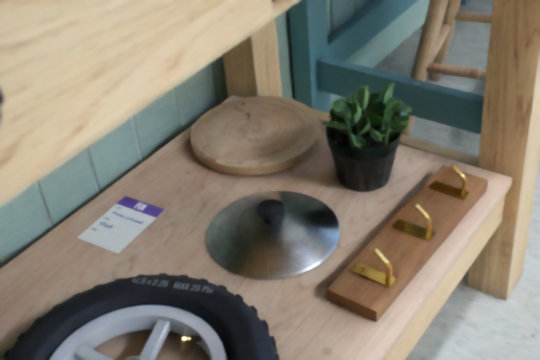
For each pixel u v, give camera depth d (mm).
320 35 1560
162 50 424
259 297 974
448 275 1035
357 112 1052
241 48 1312
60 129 380
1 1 331
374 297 934
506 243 1202
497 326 1227
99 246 1078
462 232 1041
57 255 1069
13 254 1134
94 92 391
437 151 1222
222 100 1446
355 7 1761
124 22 394
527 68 1024
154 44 417
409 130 1598
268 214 1030
